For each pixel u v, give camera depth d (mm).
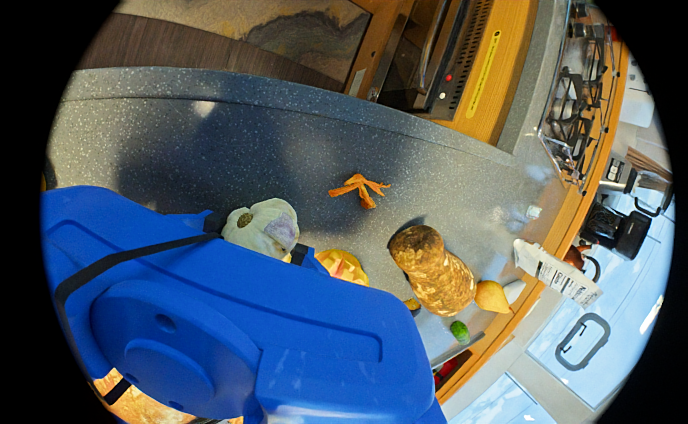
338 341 74
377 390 56
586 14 224
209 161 136
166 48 579
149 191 122
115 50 467
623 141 603
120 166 105
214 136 131
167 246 63
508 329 698
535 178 391
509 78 296
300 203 183
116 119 93
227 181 148
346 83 987
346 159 185
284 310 74
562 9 230
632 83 410
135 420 82
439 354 599
